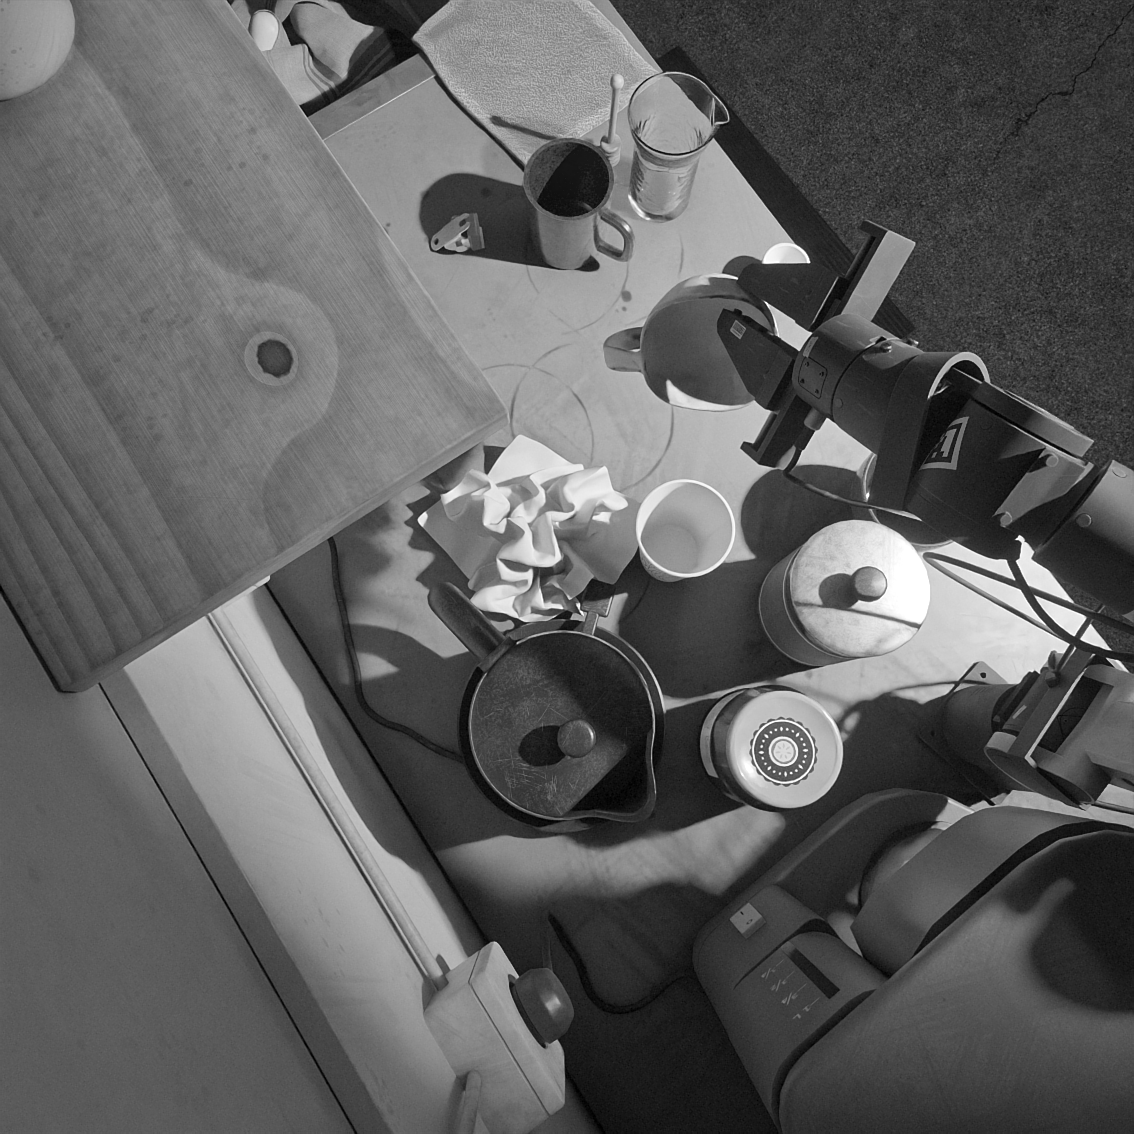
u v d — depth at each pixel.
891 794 0.742
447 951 0.630
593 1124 0.722
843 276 0.525
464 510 0.780
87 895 0.310
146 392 0.397
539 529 0.765
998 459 0.416
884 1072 0.444
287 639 0.759
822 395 0.505
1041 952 0.454
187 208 0.413
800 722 0.659
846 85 1.917
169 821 0.397
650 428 0.836
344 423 0.396
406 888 0.630
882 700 0.792
